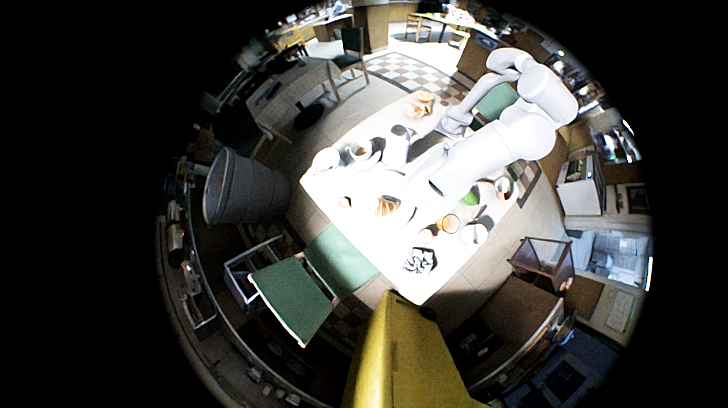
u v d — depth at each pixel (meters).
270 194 0.883
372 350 0.691
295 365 0.764
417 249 0.560
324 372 0.899
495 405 0.389
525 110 0.081
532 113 0.071
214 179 0.337
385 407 0.254
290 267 0.621
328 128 1.156
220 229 0.771
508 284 1.288
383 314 0.944
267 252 0.955
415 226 0.561
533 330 0.659
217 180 0.347
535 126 0.079
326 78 0.586
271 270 0.492
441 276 0.586
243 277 0.726
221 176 0.352
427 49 1.018
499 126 0.113
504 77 0.120
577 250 1.597
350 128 1.178
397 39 0.921
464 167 0.167
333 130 1.165
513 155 0.126
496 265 1.412
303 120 1.089
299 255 0.756
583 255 1.661
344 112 1.146
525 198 1.370
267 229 1.207
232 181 0.424
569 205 1.239
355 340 1.393
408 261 0.564
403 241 0.563
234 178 0.441
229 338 0.394
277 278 0.502
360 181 0.510
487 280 1.421
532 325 0.701
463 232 0.536
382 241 0.558
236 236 1.031
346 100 1.123
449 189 0.205
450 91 1.180
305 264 1.226
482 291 1.430
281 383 0.463
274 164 1.137
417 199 0.253
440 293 1.393
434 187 0.226
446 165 0.174
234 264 0.598
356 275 0.837
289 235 1.239
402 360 0.572
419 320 1.112
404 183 0.244
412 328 0.950
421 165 0.209
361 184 0.514
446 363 0.663
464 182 0.187
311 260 0.805
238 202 0.545
